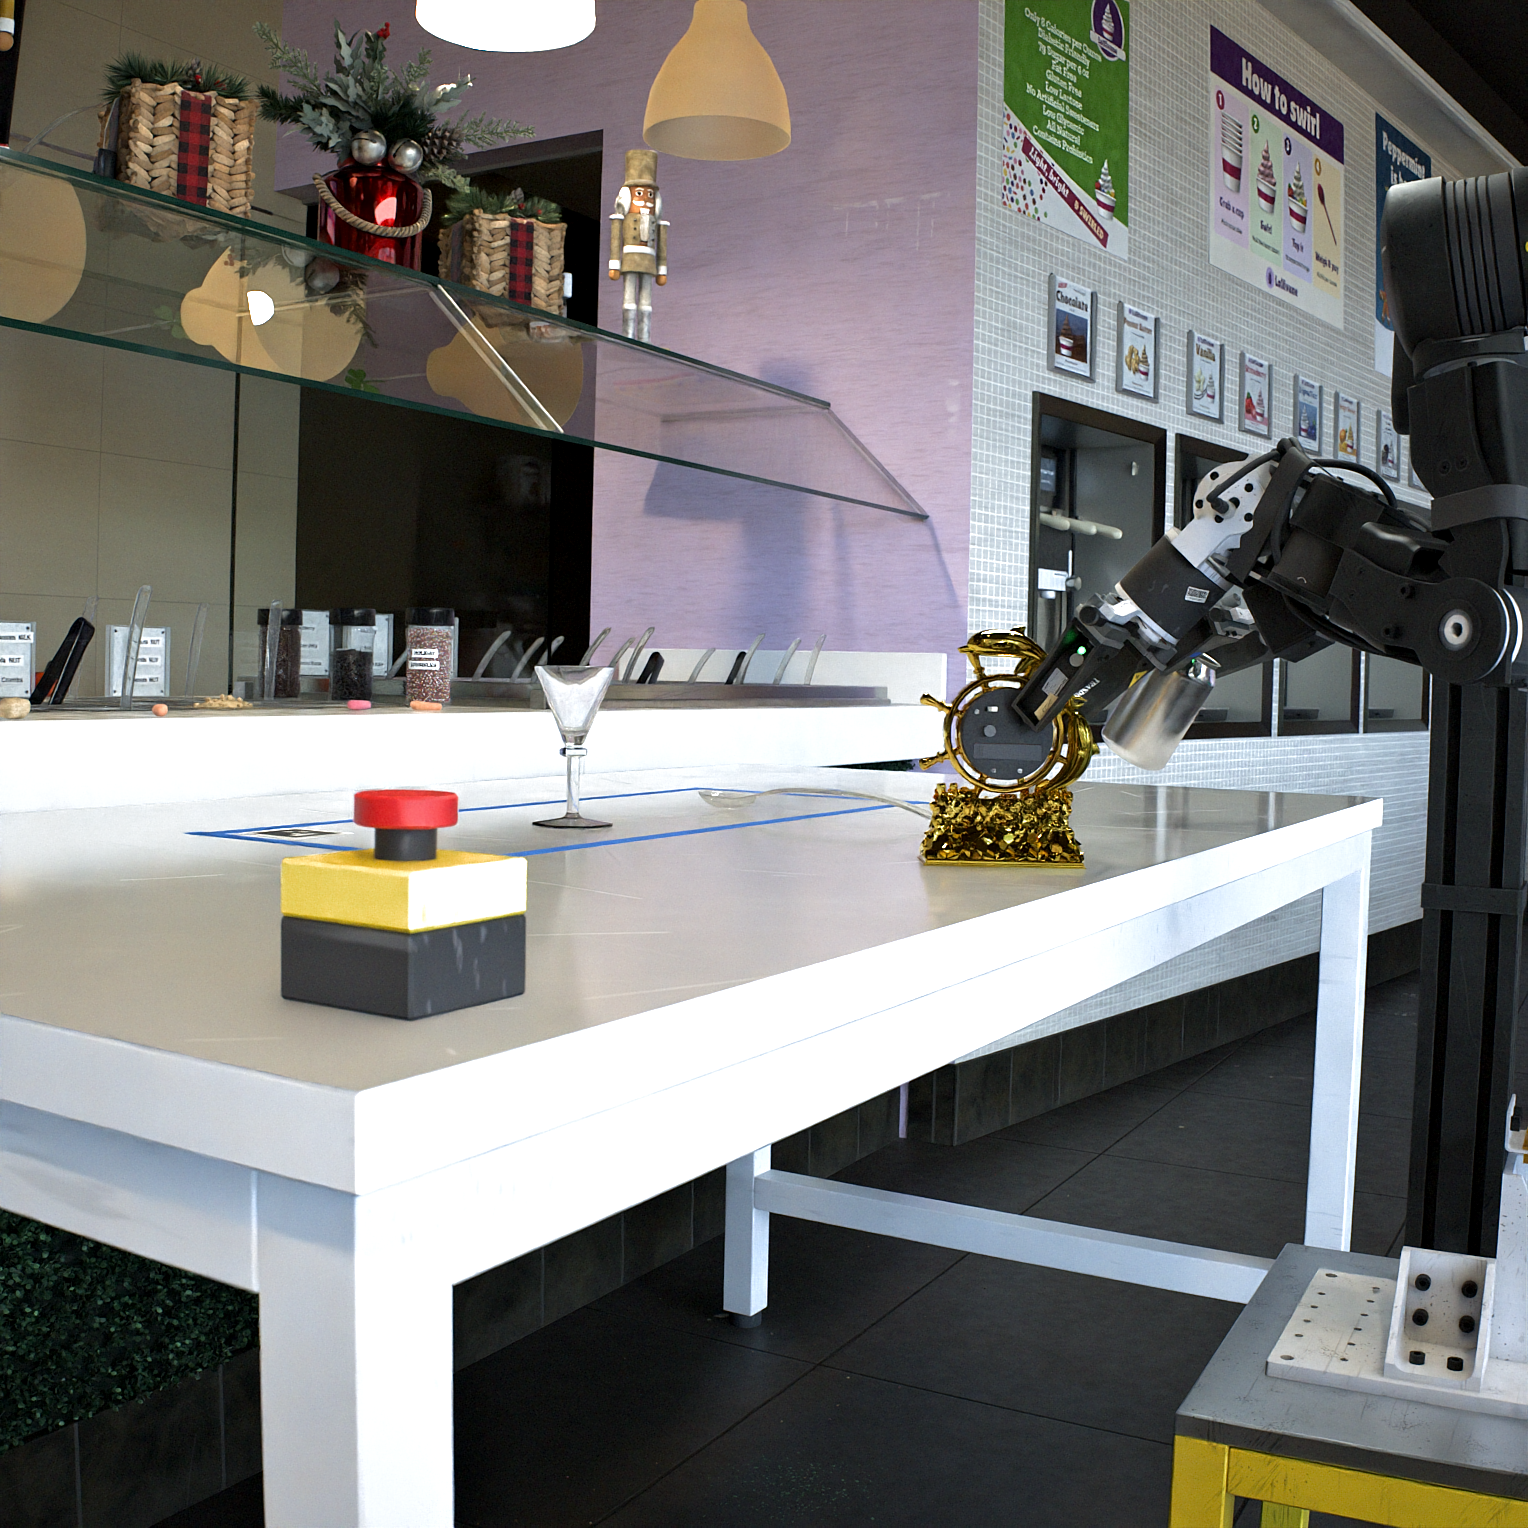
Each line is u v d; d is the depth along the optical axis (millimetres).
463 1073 546
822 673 3425
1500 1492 931
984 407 3308
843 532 3418
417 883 607
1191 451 4022
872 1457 1962
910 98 3323
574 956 757
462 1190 563
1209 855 1306
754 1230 2351
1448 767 1091
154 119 1985
